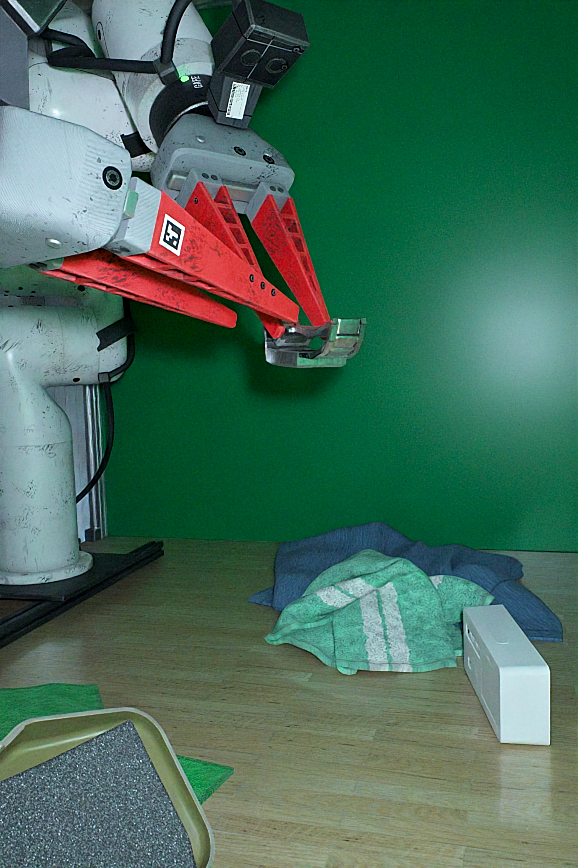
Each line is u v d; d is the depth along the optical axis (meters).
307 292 0.464
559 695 0.620
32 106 0.569
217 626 0.806
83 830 0.352
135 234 0.298
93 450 1.212
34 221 0.274
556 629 0.751
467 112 1.030
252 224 0.507
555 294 1.023
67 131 0.275
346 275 1.096
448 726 0.575
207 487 1.187
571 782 0.496
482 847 0.434
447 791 0.490
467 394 1.066
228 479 1.176
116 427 1.219
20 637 0.790
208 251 0.333
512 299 1.038
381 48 1.052
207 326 1.161
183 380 1.180
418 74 1.043
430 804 0.477
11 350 0.871
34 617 0.813
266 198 0.494
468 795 0.485
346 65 1.067
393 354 1.089
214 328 1.158
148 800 0.367
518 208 1.025
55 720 0.365
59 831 0.349
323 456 1.131
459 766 0.519
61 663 0.721
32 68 0.572
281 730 0.578
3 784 0.353
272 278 1.126
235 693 0.644
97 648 0.755
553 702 0.608
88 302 0.950
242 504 1.174
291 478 1.148
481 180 1.034
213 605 0.875
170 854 0.355
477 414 1.065
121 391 1.210
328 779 0.509
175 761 0.379
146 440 1.207
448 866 0.419
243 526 1.177
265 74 0.477
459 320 1.060
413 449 1.094
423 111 1.046
